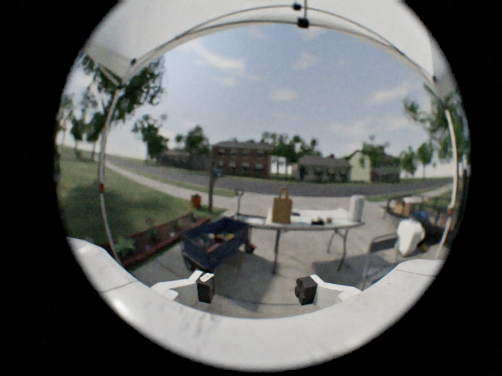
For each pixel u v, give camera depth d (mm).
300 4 288
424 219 635
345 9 235
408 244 619
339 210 1535
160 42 466
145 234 1209
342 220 1195
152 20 259
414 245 519
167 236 1434
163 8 213
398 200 1571
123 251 580
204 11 344
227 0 298
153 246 1050
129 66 490
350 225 1046
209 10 345
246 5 342
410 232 687
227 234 1594
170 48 450
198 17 377
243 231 1469
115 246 536
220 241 1405
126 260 518
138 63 544
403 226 922
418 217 849
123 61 396
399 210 1512
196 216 2570
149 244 1044
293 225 1161
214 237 1446
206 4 298
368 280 405
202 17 384
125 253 602
